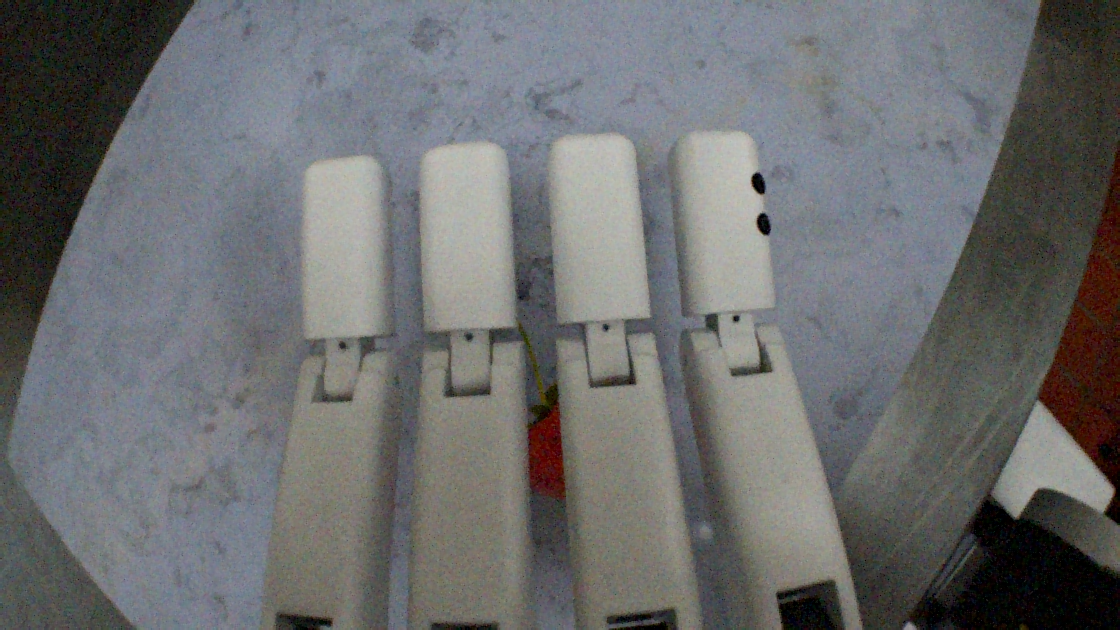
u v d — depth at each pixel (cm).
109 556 17.7
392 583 16.2
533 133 16.4
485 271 7.8
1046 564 31.7
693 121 15.9
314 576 5.8
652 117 16.1
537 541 15.7
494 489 6.5
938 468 14.6
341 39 17.5
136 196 18.3
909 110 15.1
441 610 5.6
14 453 18.9
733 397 7.2
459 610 5.6
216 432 17.2
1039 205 14.5
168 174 18.1
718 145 7.9
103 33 19.7
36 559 18.6
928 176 15.0
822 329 15.2
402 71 17.1
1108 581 24.8
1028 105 14.7
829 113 15.4
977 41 14.9
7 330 19.5
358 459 6.8
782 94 15.6
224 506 17.0
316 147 17.3
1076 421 88.7
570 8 16.6
